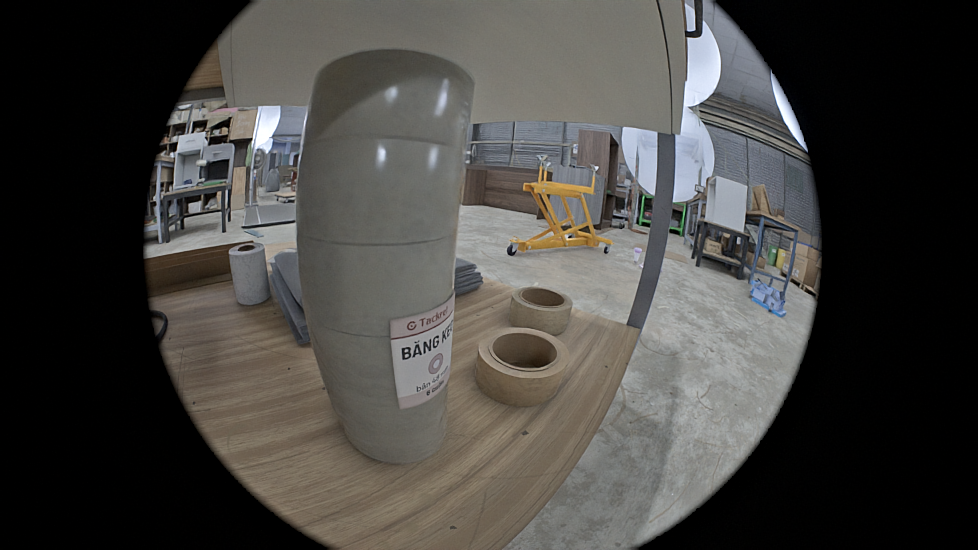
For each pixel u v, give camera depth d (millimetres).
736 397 355
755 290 1121
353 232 109
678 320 921
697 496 136
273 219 2004
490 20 154
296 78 227
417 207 121
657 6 73
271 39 110
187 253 337
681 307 1064
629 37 129
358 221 109
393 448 149
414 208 120
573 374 314
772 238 3455
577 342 396
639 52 146
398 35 177
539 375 247
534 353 331
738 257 2117
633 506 188
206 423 77
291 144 18282
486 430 216
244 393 153
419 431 157
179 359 114
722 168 4450
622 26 117
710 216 2269
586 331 432
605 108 333
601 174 3566
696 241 2416
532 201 4616
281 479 84
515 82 306
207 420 81
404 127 106
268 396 172
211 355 168
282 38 118
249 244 362
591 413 237
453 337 389
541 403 258
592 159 3614
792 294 1178
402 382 136
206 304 259
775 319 746
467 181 4795
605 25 125
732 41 1474
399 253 120
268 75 183
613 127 6447
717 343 678
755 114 2966
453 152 131
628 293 1247
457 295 543
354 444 157
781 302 801
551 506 235
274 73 185
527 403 252
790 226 1056
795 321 628
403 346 131
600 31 137
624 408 469
